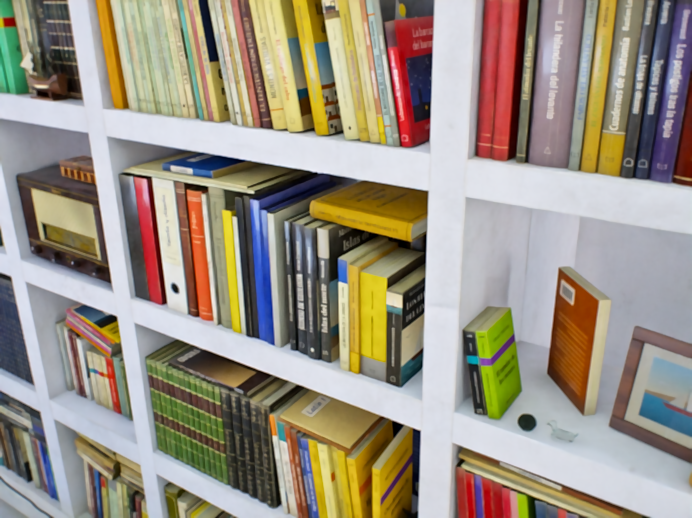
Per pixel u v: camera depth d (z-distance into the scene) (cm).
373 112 115.6
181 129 141.1
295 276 138.7
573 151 98.9
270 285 142.6
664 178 93.2
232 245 145.2
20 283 199.6
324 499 156.4
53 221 185.0
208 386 166.1
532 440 117.0
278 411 158.0
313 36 118.5
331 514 156.4
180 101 140.6
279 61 123.1
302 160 125.7
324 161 122.9
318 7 119.3
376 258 133.3
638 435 116.0
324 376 140.6
